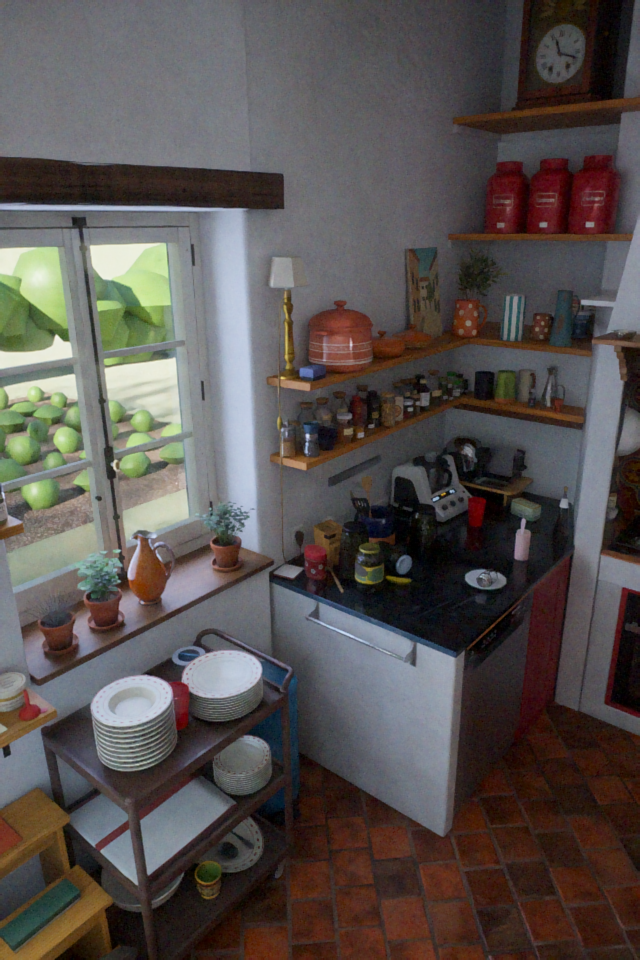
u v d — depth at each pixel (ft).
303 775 9.974
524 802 9.460
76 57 5.961
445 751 8.457
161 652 8.246
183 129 6.945
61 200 6.121
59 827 6.761
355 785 9.769
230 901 7.570
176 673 7.999
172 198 6.999
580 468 11.018
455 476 11.917
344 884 8.310
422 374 11.876
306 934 7.713
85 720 7.242
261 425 9.035
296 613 9.543
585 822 9.124
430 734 8.541
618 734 10.706
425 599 9.011
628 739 10.599
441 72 10.762
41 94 5.803
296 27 8.102
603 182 10.128
